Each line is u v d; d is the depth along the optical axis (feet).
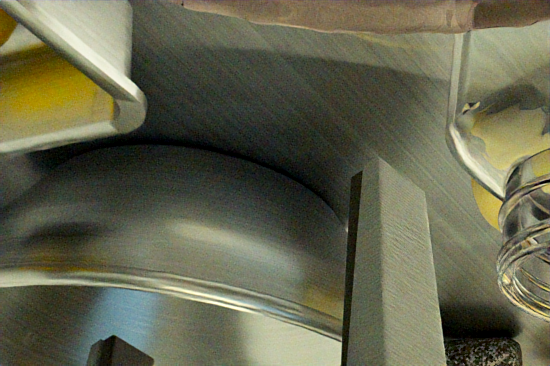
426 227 0.427
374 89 1.796
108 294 2.305
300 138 1.925
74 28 1.494
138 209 1.783
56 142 1.654
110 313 2.316
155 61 1.764
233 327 2.362
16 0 1.379
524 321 2.479
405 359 0.375
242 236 1.795
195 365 2.374
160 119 1.900
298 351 2.335
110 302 2.311
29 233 1.761
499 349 2.501
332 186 2.051
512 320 2.478
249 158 1.988
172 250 1.735
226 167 1.931
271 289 1.763
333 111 1.853
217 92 1.826
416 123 1.869
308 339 2.321
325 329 1.773
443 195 2.054
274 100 1.836
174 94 1.836
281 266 1.792
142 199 1.807
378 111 1.846
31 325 2.231
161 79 1.803
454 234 2.172
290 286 1.783
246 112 1.869
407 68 1.746
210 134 1.930
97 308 2.301
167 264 1.722
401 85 1.783
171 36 1.708
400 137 1.906
